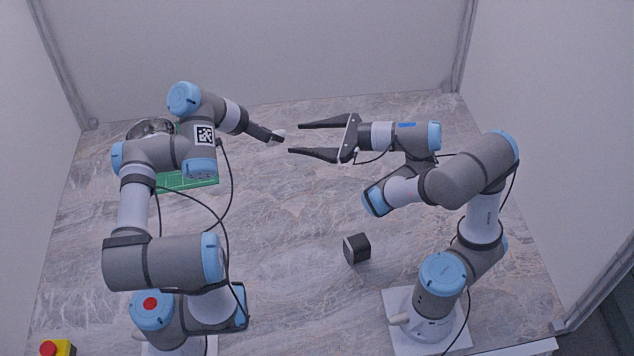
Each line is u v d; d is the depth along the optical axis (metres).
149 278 0.635
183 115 0.782
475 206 0.840
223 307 0.792
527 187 1.167
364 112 1.506
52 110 1.275
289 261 1.140
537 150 1.096
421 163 0.950
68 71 1.338
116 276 0.628
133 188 0.722
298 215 1.234
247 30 1.335
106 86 1.405
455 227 1.195
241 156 1.385
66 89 1.357
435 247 1.156
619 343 1.673
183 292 0.678
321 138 1.429
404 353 0.962
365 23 1.365
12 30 1.047
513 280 1.083
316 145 1.409
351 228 1.202
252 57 1.407
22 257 1.032
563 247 1.013
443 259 0.879
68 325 1.021
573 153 0.941
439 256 0.884
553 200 1.044
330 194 1.280
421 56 1.477
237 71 1.437
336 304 1.060
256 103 1.540
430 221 1.210
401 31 1.399
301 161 1.366
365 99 1.551
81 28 1.242
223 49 1.372
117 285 0.635
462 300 1.054
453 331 0.990
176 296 0.851
